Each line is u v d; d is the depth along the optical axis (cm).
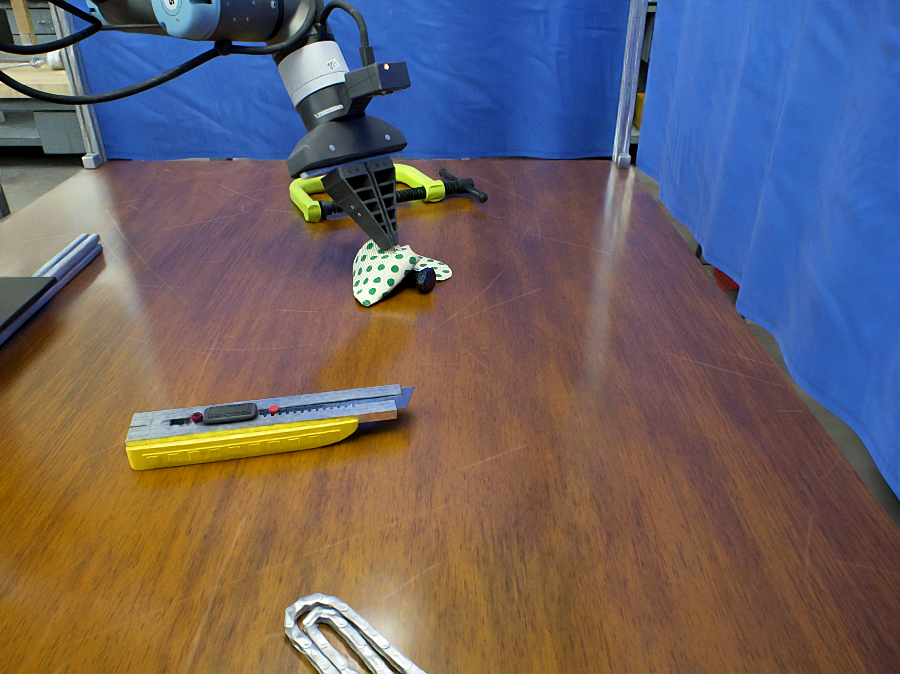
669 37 90.7
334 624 35.6
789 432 49.3
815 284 52.2
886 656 34.0
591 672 33.4
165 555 39.7
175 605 36.7
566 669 33.5
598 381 54.9
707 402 52.4
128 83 102.0
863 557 39.4
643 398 52.9
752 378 55.2
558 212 87.6
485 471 45.8
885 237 44.8
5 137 366.0
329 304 66.2
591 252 76.8
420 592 37.5
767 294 61.1
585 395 53.3
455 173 101.6
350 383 54.7
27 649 34.4
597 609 36.5
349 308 65.5
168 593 37.4
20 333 61.6
